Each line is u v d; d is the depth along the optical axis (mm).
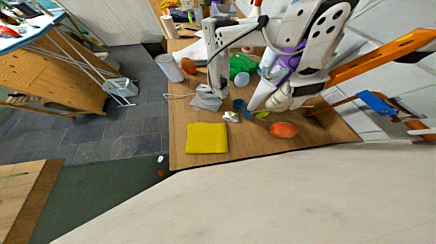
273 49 108
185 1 775
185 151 293
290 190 87
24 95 970
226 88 266
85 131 1287
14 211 250
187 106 374
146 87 1646
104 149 1180
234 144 307
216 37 131
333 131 305
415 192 61
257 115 340
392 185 71
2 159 1131
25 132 1283
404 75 182
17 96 961
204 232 57
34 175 286
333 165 131
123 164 542
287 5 356
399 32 176
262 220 59
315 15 81
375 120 228
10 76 780
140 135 1259
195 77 448
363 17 208
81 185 371
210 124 324
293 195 79
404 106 169
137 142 1218
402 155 126
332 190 77
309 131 326
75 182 359
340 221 50
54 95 978
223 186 120
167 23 530
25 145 1205
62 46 1130
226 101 384
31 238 260
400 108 171
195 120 346
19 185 275
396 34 179
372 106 188
